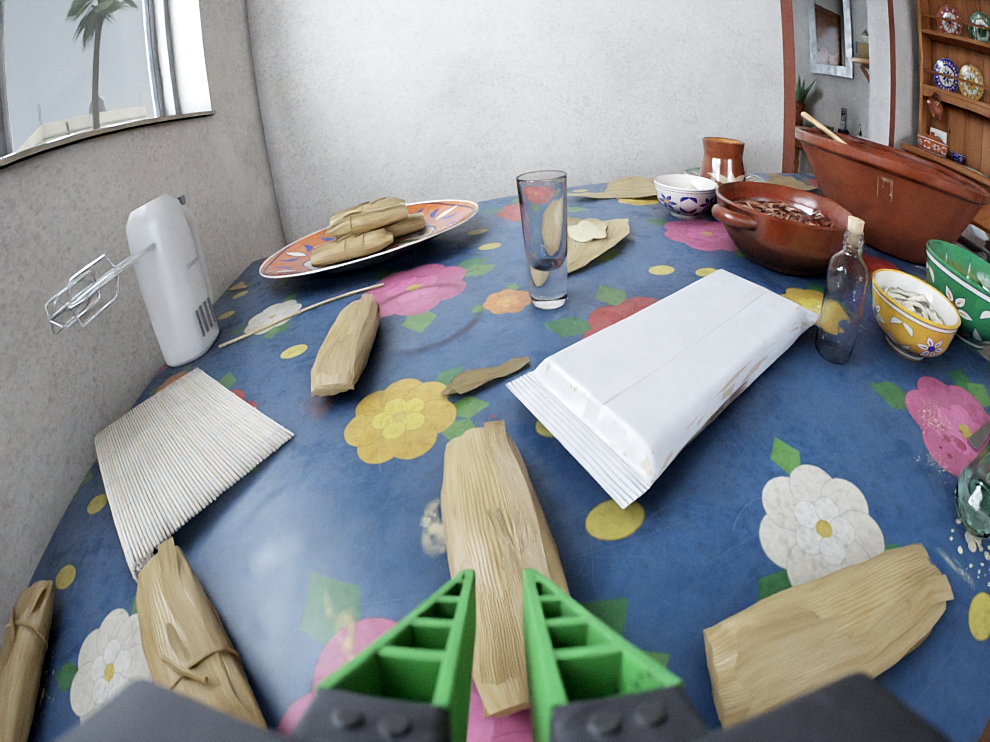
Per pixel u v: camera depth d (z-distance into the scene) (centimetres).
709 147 57.1
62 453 25.1
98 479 24.9
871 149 53.7
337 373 30.7
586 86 105.7
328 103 95.7
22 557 15.9
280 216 104.9
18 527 16.4
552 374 26.5
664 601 15.5
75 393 28.6
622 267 45.0
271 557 19.6
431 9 90.6
